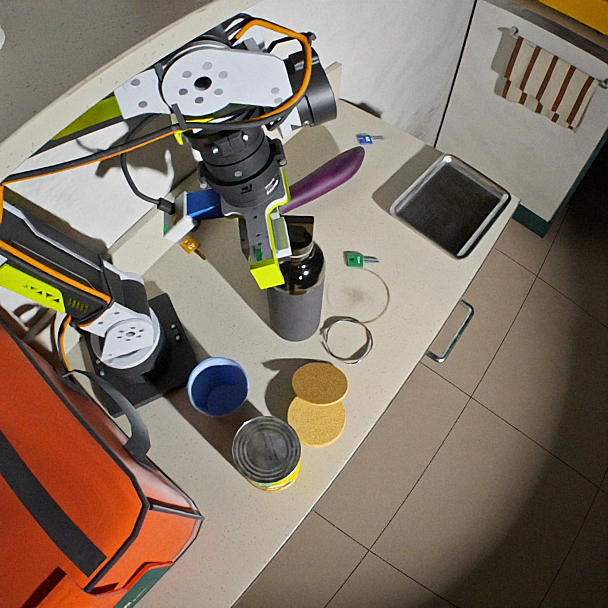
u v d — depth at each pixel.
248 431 0.519
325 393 0.617
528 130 1.504
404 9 0.927
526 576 1.252
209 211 0.435
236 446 0.511
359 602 1.234
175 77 0.272
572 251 1.814
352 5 0.758
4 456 0.334
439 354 1.597
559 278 1.750
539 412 1.503
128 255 0.663
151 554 0.414
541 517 1.339
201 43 0.263
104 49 0.207
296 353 0.670
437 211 0.785
